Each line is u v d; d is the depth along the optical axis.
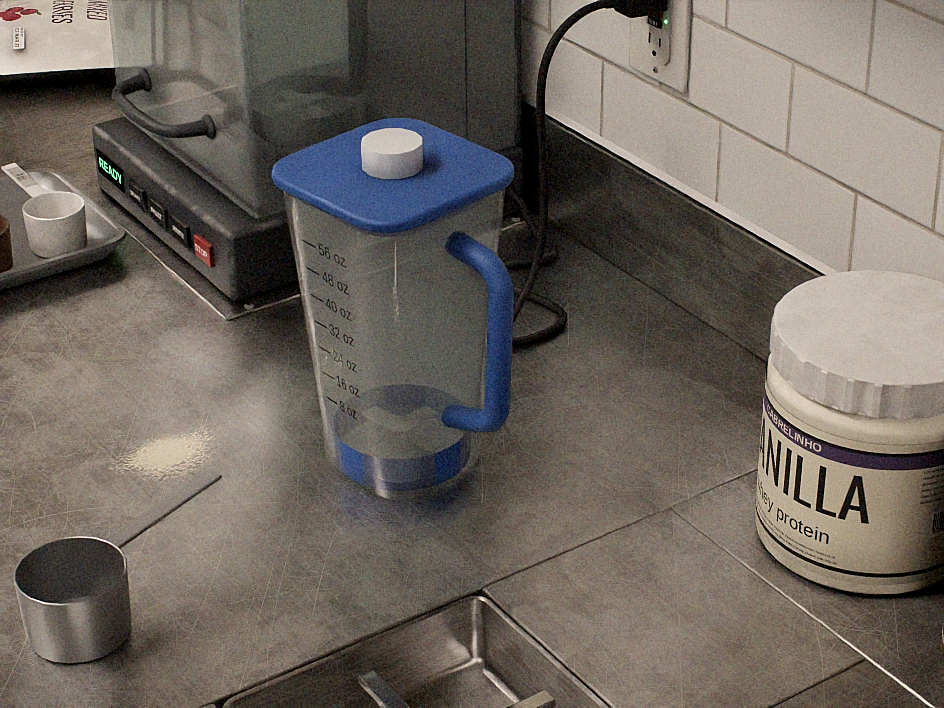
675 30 1.523
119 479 1.424
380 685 1.249
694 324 1.604
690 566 1.328
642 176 1.617
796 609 1.287
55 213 1.735
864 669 1.235
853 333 1.264
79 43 2.094
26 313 1.632
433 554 1.343
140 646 1.262
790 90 1.439
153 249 1.719
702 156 1.552
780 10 1.422
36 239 1.696
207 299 1.642
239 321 1.616
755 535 1.357
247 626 1.279
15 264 1.697
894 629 1.268
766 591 1.304
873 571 1.283
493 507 1.389
